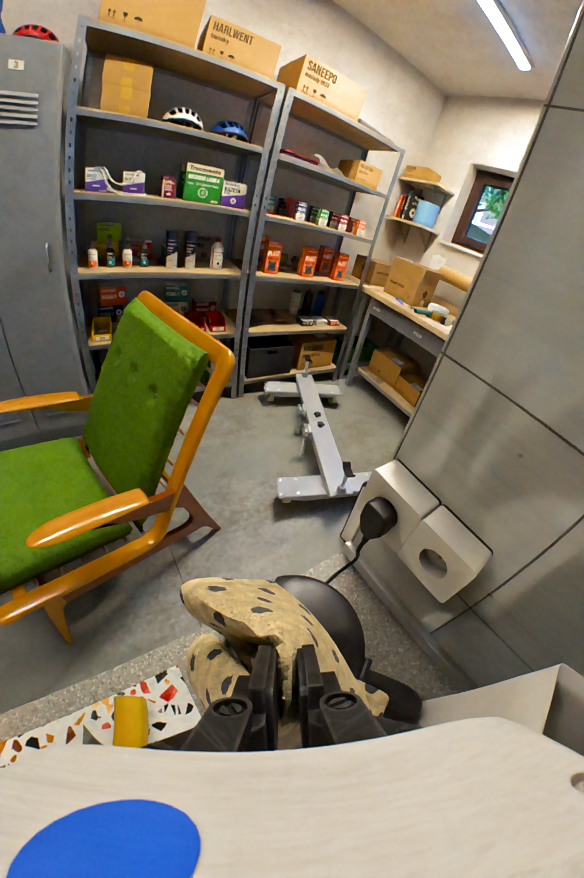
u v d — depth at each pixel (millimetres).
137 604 830
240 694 67
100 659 630
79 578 593
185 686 251
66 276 936
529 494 252
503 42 1063
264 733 53
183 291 1607
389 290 2238
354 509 1276
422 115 1953
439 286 2459
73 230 856
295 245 2075
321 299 2372
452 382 295
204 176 1140
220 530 1222
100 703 194
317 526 1424
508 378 252
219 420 1794
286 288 2256
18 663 479
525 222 211
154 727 201
